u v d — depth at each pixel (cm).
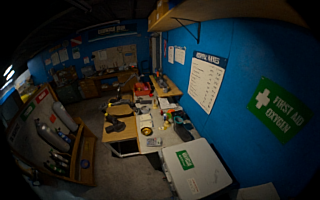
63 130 101.4
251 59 32.8
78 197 55.2
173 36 105.8
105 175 113.8
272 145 26.9
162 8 47.2
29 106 38.8
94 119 225.5
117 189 96.4
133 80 316.4
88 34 195.6
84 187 79.7
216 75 59.7
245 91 41.9
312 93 8.8
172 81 149.6
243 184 38.1
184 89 115.0
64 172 55.9
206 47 60.4
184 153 61.5
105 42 242.3
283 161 18.2
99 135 185.6
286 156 17.7
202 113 87.8
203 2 20.0
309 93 10.2
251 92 38.4
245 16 21.3
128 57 306.2
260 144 34.0
